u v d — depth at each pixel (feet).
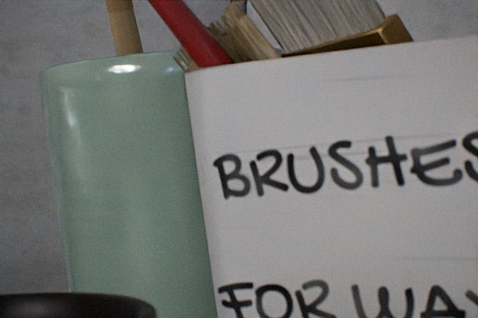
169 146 1.290
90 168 1.320
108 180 1.308
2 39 1.755
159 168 1.291
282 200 0.968
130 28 1.302
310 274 0.959
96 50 1.848
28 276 1.773
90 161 1.319
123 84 1.288
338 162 0.925
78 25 1.830
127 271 1.313
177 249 1.301
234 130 0.991
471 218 0.860
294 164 0.956
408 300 0.899
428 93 0.871
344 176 0.927
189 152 1.294
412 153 0.882
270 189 0.975
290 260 0.970
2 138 1.753
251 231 0.993
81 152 1.326
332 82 0.924
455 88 0.856
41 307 0.838
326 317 0.950
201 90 1.010
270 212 0.978
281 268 0.977
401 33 0.907
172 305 1.306
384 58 0.891
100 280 1.334
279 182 0.964
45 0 1.798
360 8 0.904
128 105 1.289
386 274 0.913
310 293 0.961
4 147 1.754
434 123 0.871
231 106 0.990
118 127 1.296
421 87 0.874
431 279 0.888
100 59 1.297
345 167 0.921
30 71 1.781
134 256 1.307
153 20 1.910
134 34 1.308
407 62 0.879
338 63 0.918
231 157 0.992
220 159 1.000
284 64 0.951
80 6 1.833
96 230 1.327
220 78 0.994
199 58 1.008
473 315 0.868
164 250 1.300
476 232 0.859
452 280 0.876
